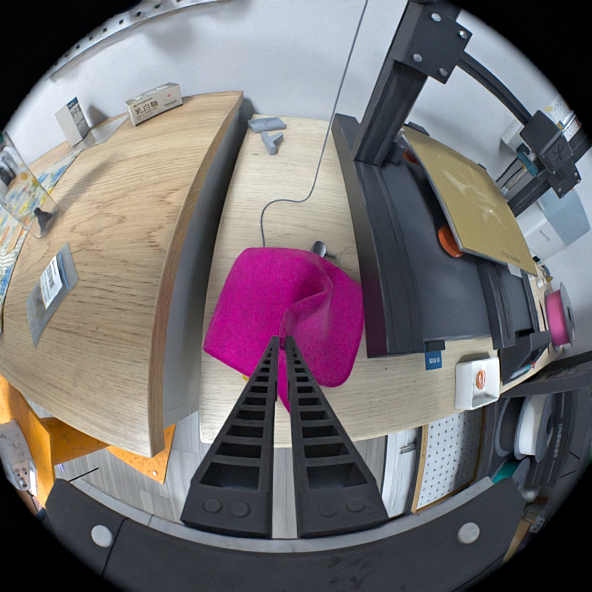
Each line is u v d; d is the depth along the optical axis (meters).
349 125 0.266
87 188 0.163
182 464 0.689
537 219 0.235
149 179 0.173
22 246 0.122
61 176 0.166
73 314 0.120
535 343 0.162
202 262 0.275
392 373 0.204
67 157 0.181
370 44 0.165
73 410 0.095
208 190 0.258
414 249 0.201
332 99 0.308
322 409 0.074
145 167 0.179
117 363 0.118
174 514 0.568
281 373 0.183
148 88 0.215
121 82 0.168
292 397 0.081
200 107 0.237
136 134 0.204
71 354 0.110
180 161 0.185
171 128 0.210
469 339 0.208
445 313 0.182
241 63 0.219
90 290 0.130
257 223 0.238
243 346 0.178
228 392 0.179
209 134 0.206
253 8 0.096
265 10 0.104
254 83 0.269
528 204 0.202
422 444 0.566
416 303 0.173
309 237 0.241
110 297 0.132
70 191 0.159
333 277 0.216
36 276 0.119
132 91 0.204
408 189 0.235
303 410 0.073
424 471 0.519
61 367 0.103
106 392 0.109
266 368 0.106
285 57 0.214
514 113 0.070
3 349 0.077
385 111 0.153
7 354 0.079
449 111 0.261
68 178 0.166
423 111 0.288
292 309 0.164
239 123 0.365
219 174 0.297
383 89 0.127
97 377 0.111
